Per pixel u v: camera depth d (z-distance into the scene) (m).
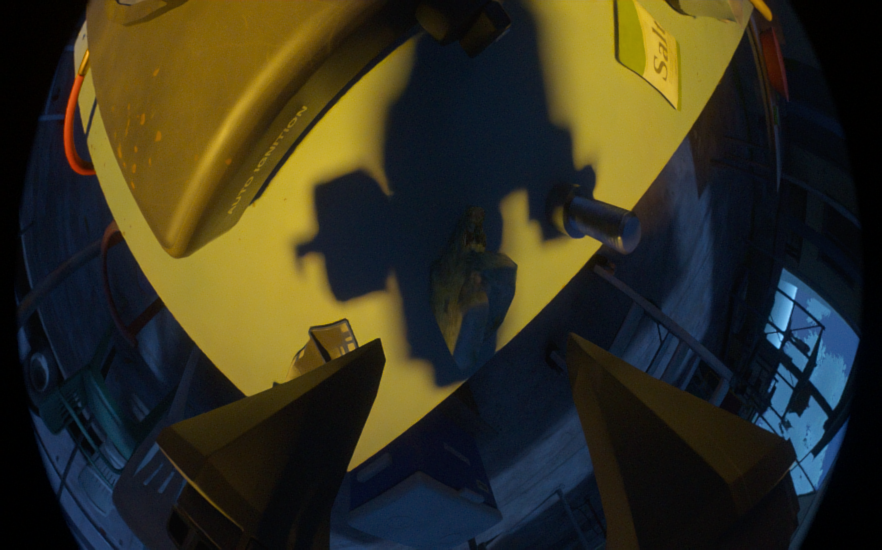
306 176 0.134
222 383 0.952
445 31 0.081
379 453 0.632
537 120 0.148
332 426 0.071
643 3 0.120
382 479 0.562
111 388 0.756
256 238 0.138
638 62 0.130
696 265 1.376
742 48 0.663
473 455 0.808
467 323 0.116
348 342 0.172
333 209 0.144
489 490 0.719
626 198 0.180
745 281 1.625
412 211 0.153
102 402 0.380
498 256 0.136
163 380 0.867
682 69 0.146
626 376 0.054
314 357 0.165
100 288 0.589
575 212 0.145
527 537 2.278
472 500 0.594
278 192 0.133
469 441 0.861
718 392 0.545
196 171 0.059
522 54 0.132
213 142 0.058
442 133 0.142
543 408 1.393
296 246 0.145
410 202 0.151
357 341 0.174
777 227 1.167
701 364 1.902
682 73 0.148
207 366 0.909
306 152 0.129
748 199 1.408
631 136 0.163
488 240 0.169
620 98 0.150
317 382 0.067
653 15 0.124
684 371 1.878
